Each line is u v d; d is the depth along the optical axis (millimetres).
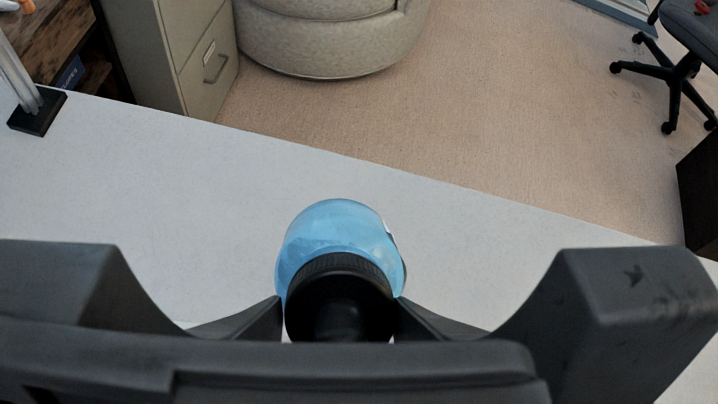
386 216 445
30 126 431
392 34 1449
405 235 439
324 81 1623
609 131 1706
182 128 464
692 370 404
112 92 1148
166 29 985
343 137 1534
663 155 1697
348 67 1502
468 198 465
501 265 436
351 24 1354
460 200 463
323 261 151
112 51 1001
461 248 439
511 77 1758
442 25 1846
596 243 459
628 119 1756
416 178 468
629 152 1673
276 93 1587
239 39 1502
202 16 1157
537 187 1538
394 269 177
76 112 459
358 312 141
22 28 680
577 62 1865
